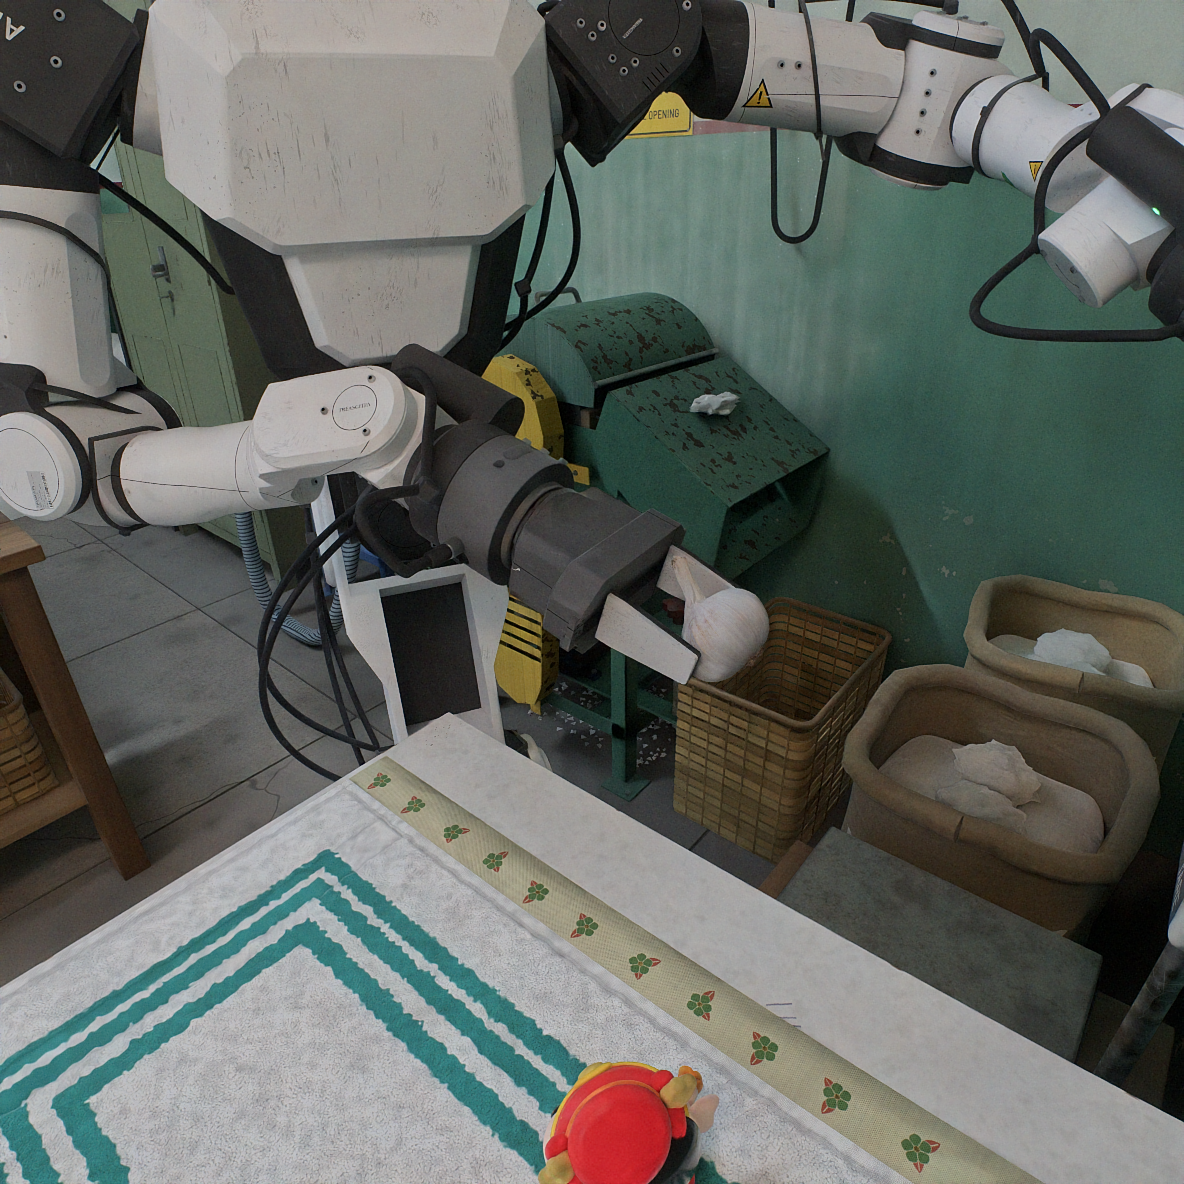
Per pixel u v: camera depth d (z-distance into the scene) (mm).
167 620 2383
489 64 483
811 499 1577
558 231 1861
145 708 1967
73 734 1301
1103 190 463
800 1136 293
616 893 406
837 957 368
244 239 521
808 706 1788
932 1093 308
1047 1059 318
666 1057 323
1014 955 727
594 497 479
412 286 566
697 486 1264
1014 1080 311
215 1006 345
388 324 578
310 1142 292
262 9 435
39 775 1350
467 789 480
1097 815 993
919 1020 337
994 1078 312
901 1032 333
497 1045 329
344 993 352
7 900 1408
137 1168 281
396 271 555
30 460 504
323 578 2630
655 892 406
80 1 425
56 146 450
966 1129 294
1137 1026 548
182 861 1504
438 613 765
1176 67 1027
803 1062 322
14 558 1134
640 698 1701
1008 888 833
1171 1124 290
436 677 777
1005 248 1266
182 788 1696
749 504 1558
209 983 355
